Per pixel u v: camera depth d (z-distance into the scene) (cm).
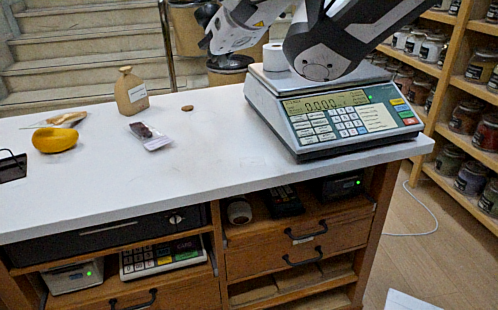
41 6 305.4
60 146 78.7
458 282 136.0
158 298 84.2
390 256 149.5
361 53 36.9
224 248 81.7
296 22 39.7
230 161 73.8
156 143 79.3
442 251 150.3
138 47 286.1
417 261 146.3
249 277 90.0
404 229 163.4
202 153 77.3
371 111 75.4
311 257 93.3
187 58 267.3
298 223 83.9
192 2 234.5
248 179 67.6
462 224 164.2
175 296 85.6
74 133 80.9
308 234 81.8
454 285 134.9
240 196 87.4
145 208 63.2
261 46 237.8
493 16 130.9
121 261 82.6
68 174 72.2
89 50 281.2
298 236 86.8
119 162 75.6
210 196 66.1
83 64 258.2
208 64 217.7
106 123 94.1
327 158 73.0
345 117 73.3
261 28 52.8
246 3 44.5
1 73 251.4
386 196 88.4
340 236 92.0
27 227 58.2
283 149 77.2
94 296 79.7
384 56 255.9
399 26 32.9
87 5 304.3
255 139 81.9
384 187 86.2
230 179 67.9
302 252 90.9
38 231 59.2
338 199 89.5
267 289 102.8
